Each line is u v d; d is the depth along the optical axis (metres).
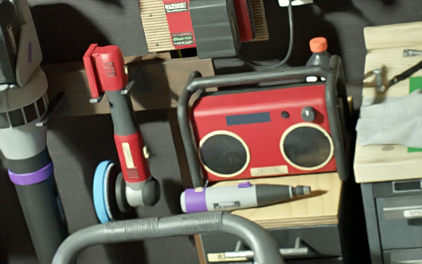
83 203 2.729
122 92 2.285
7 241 2.831
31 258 2.835
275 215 1.972
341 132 1.998
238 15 2.263
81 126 2.644
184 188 2.540
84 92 2.479
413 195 1.874
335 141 1.997
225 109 2.050
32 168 2.427
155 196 2.409
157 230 1.745
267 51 2.459
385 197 1.888
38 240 2.501
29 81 2.356
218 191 2.007
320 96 2.004
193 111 2.068
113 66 2.302
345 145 2.118
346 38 2.405
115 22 2.516
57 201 2.487
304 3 2.396
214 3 2.181
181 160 2.513
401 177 1.849
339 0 2.375
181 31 2.306
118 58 2.307
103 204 2.391
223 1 2.177
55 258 1.761
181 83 2.415
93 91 2.330
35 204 2.460
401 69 2.168
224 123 2.056
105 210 2.397
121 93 2.285
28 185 2.443
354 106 2.463
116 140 2.379
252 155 2.069
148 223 1.753
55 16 2.545
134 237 1.758
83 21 2.534
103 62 2.303
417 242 1.907
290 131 2.031
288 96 2.033
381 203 1.893
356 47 2.408
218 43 2.208
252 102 2.043
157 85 2.430
